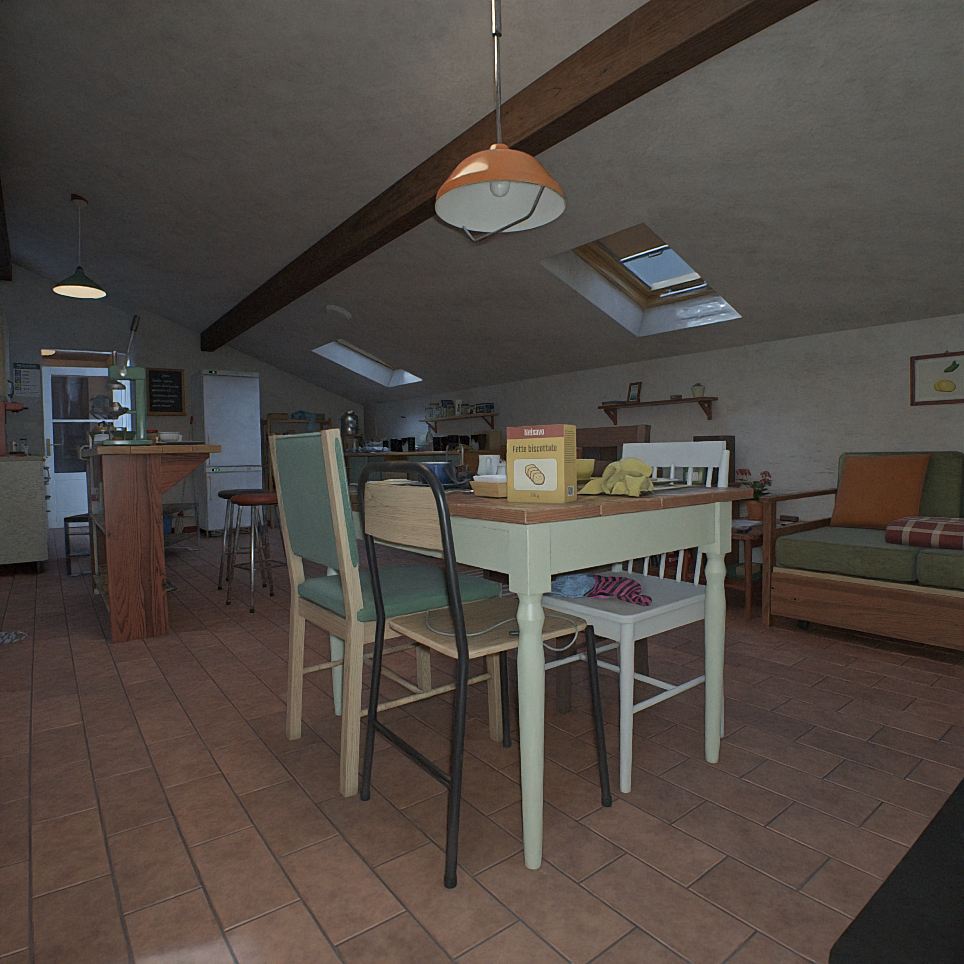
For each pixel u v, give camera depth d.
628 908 1.081
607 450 4.517
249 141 3.109
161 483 2.845
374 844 1.288
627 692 1.467
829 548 2.589
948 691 1.988
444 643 1.268
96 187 4.016
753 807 1.387
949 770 1.489
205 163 3.414
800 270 2.938
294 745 1.750
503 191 1.708
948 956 0.906
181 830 1.329
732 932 1.008
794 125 2.135
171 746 1.734
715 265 3.103
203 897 1.112
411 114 2.627
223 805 1.432
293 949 0.990
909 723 1.771
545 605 1.704
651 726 1.839
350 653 1.475
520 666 1.180
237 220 4.000
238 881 1.161
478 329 4.723
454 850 1.152
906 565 2.346
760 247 2.861
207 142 3.205
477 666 2.410
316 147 3.026
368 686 2.216
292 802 1.451
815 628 2.785
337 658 1.944
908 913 1.011
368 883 1.162
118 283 5.883
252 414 6.597
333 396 7.893
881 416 3.198
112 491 2.712
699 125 2.266
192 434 6.777
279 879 1.170
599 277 3.877
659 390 4.362
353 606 1.477
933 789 1.408
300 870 1.199
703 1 1.685
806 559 2.671
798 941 0.976
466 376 5.876
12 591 3.801
